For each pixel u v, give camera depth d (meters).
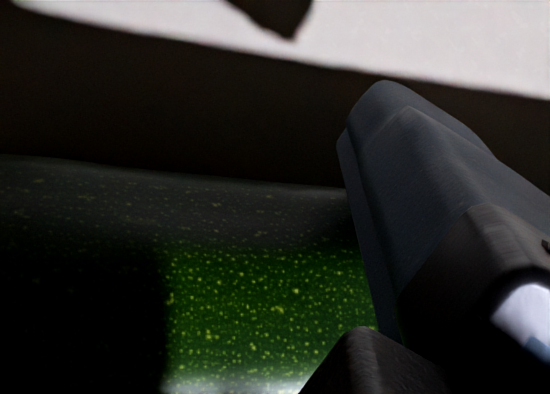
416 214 0.063
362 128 0.093
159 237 0.096
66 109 0.132
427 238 0.058
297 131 0.137
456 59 0.138
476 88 0.139
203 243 0.098
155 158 0.135
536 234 0.051
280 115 0.136
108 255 0.093
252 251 0.099
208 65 0.133
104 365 0.089
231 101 0.134
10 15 0.128
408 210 0.065
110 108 0.132
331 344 0.098
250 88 0.134
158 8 0.130
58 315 0.089
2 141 0.131
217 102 0.134
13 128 0.131
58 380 0.088
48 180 0.098
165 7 0.130
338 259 0.101
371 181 0.078
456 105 0.139
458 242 0.051
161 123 0.134
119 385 0.090
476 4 0.136
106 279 0.092
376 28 0.135
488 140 0.141
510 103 0.140
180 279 0.094
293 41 0.134
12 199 0.094
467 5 0.136
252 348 0.095
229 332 0.095
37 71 0.130
